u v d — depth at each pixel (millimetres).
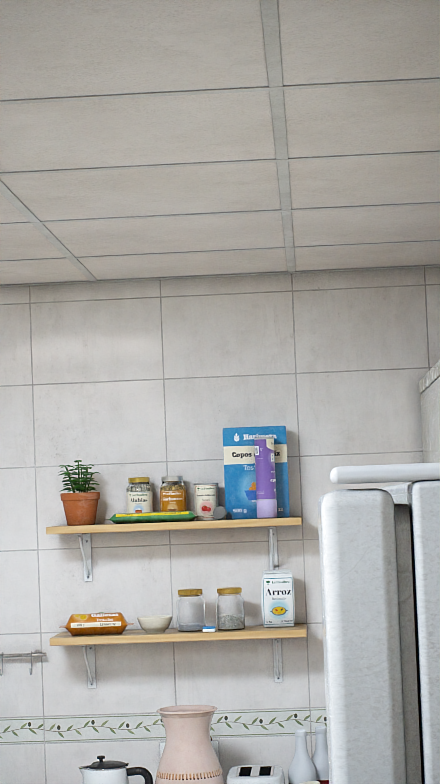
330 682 1176
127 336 5123
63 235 4260
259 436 4970
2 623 5090
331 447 5069
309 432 5076
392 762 1164
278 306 5104
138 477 4996
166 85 2776
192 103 2909
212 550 5070
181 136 3167
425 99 2945
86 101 2864
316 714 5023
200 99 2882
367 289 5092
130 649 5065
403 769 1168
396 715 1167
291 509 5064
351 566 1174
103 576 5083
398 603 1180
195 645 5055
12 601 5093
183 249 4574
